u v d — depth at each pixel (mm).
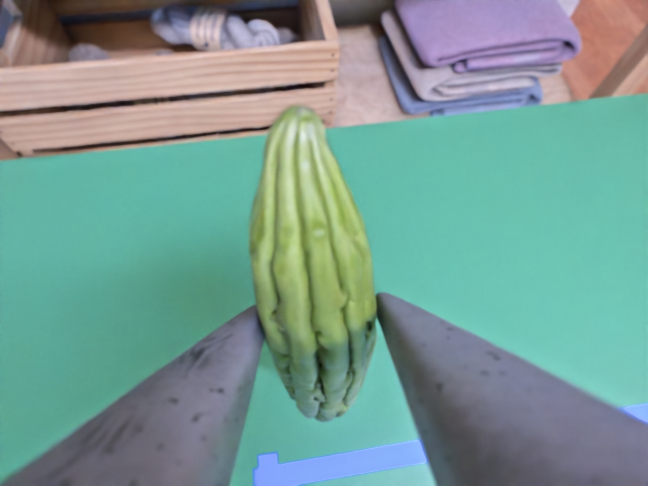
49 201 382
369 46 788
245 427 290
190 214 377
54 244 360
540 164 409
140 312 330
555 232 371
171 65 470
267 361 312
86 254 356
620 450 51
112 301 335
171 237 365
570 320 331
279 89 720
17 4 583
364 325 108
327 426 291
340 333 101
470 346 83
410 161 410
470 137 426
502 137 426
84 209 378
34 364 310
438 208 382
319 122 77
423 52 598
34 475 58
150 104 558
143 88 492
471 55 594
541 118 440
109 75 470
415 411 78
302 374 115
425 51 595
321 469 278
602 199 389
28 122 512
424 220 376
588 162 411
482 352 80
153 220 373
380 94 724
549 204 386
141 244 361
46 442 285
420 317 102
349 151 415
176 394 76
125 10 702
